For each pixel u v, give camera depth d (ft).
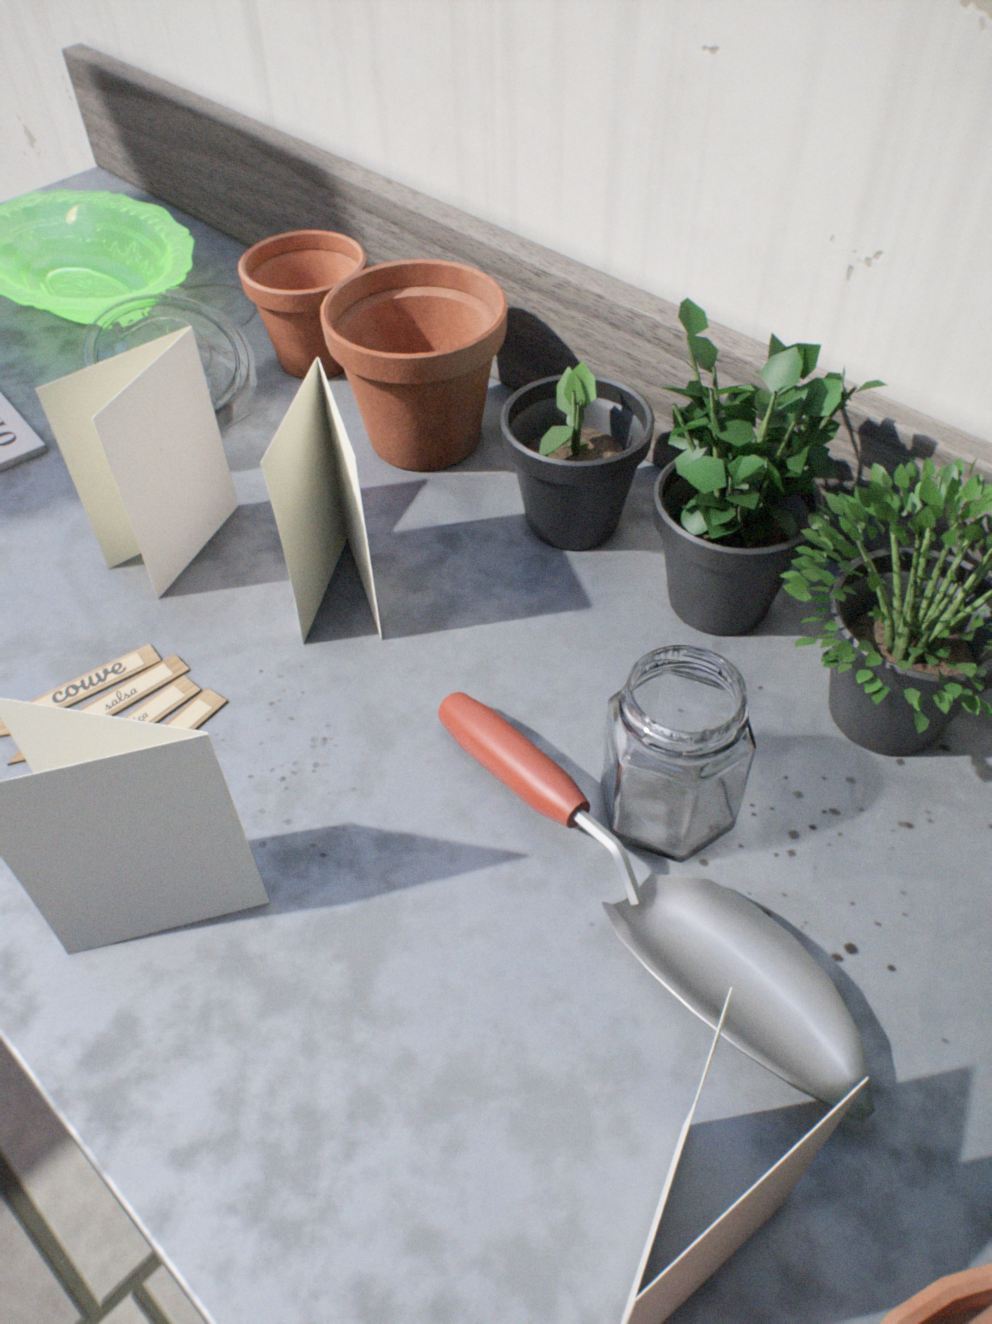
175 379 2.202
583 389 2.284
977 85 1.732
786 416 1.893
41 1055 1.679
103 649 2.261
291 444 2.032
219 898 1.797
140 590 2.379
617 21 2.137
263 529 2.508
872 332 2.119
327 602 2.341
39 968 1.778
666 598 2.325
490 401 2.833
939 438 2.046
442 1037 1.684
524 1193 1.529
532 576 2.381
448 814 1.964
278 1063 1.662
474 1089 1.629
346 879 1.877
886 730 1.952
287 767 2.043
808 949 1.769
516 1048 1.669
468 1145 1.574
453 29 2.453
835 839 1.909
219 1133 1.594
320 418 2.182
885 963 1.750
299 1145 1.580
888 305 2.062
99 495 2.293
